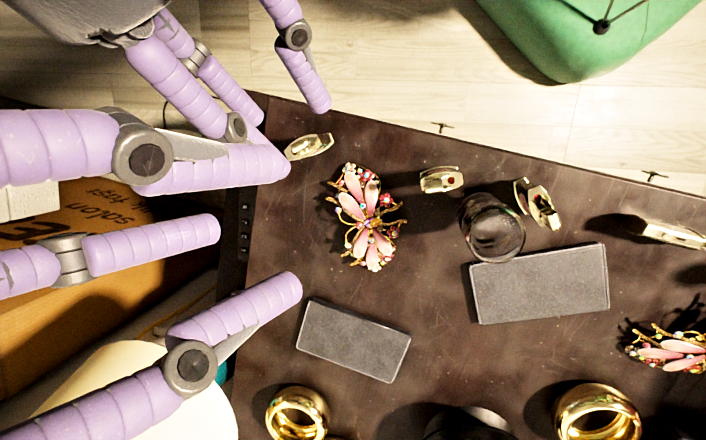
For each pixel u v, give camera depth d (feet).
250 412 1.487
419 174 1.069
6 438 0.207
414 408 1.331
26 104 3.351
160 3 0.329
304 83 0.607
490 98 2.843
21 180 0.208
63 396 1.007
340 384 1.359
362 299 1.232
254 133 0.551
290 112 1.083
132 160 0.247
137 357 1.118
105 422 0.237
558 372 1.182
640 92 2.652
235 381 1.450
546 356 1.173
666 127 2.689
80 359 2.143
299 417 1.447
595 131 2.781
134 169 0.252
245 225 1.670
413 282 1.178
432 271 1.155
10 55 3.482
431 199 1.085
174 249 0.433
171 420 1.026
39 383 1.935
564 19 2.131
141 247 0.396
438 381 1.277
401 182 1.086
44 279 0.343
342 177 1.115
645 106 2.673
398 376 1.301
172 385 0.273
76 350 2.085
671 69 2.576
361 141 1.071
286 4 0.489
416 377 1.288
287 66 0.575
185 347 0.293
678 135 2.690
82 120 0.226
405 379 1.299
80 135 0.223
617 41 2.103
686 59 2.543
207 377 0.294
